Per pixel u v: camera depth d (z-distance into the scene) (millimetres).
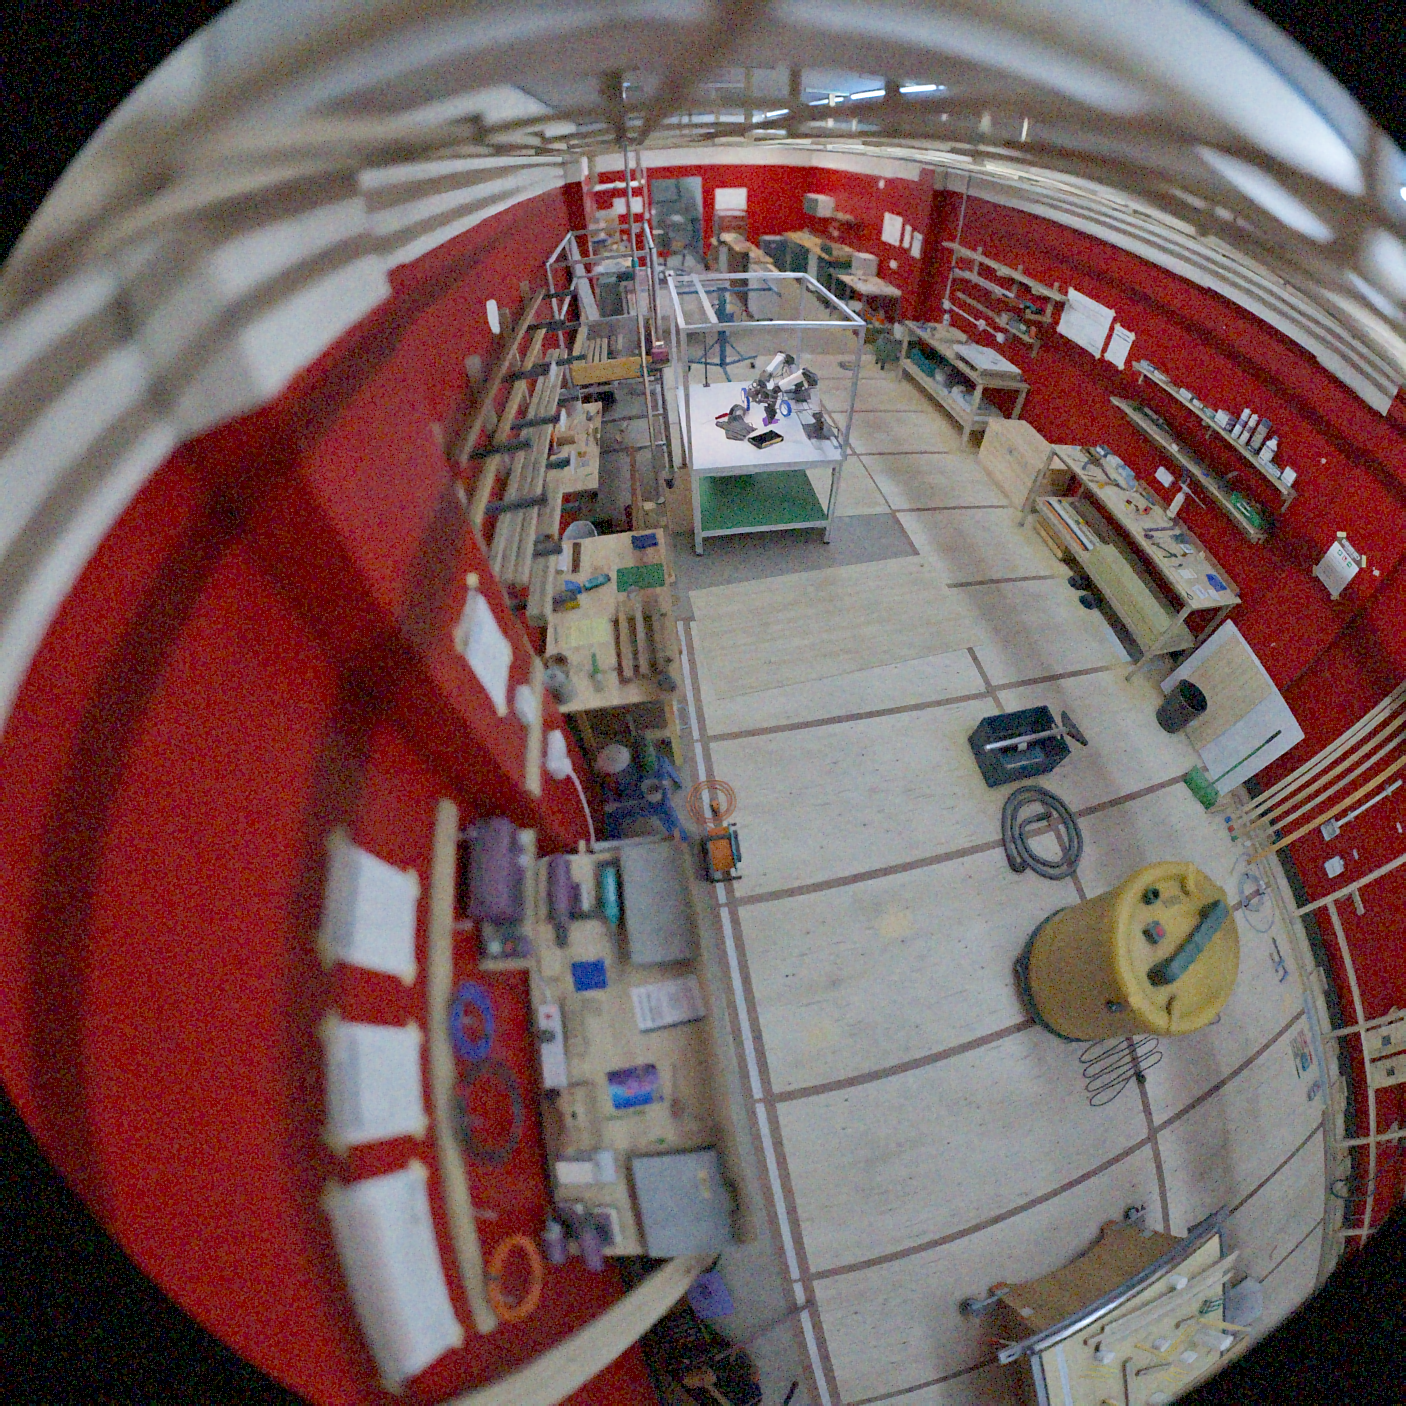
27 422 161
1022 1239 1332
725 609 3482
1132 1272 821
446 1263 536
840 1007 2091
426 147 564
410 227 1058
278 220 378
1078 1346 575
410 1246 484
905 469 4565
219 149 116
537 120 587
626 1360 869
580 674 2231
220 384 413
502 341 2098
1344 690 1831
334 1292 262
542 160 2812
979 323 4684
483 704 1199
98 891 266
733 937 2286
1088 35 97
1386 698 1443
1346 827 1784
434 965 971
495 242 1899
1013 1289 1100
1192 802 2600
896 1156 1672
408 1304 369
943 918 2317
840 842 2561
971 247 4379
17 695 193
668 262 10204
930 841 2553
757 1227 1497
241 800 553
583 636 2354
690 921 1639
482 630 1249
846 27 291
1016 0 90
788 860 2508
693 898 1685
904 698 3074
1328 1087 1285
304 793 707
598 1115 1258
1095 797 2662
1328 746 1813
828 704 3048
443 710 1043
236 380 421
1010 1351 668
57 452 222
